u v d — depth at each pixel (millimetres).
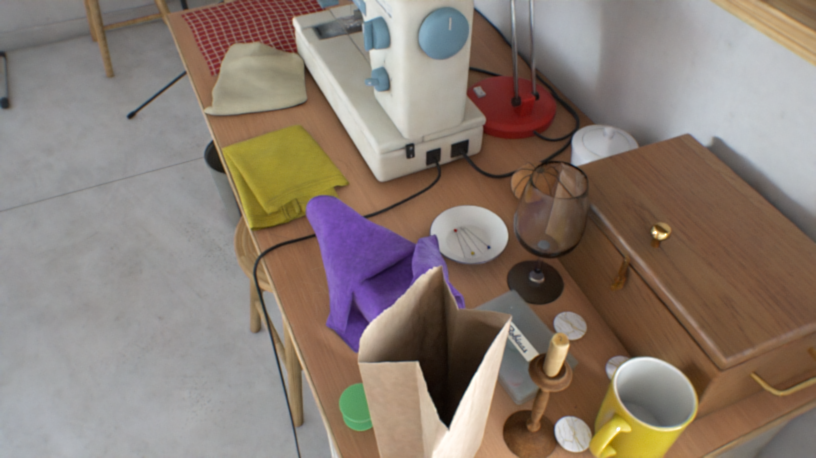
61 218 1962
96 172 2105
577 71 1087
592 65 1045
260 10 1335
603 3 975
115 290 1774
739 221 738
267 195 940
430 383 634
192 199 2021
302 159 998
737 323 641
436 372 632
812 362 737
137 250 1874
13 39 2586
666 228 691
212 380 1585
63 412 1525
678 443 696
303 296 830
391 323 514
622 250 722
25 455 1454
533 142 1046
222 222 1953
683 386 648
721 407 718
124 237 1909
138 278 1803
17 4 2518
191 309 1731
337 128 1068
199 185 2065
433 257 724
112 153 2171
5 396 1554
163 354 1635
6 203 2005
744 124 804
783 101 744
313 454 1457
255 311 1595
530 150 1032
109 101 2372
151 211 1984
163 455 1455
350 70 1040
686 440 699
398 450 552
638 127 988
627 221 737
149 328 1689
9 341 1660
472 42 1255
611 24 973
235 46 1195
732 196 766
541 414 657
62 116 2309
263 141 1022
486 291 837
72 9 2613
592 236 773
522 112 1040
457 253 871
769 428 724
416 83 858
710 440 699
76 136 2232
